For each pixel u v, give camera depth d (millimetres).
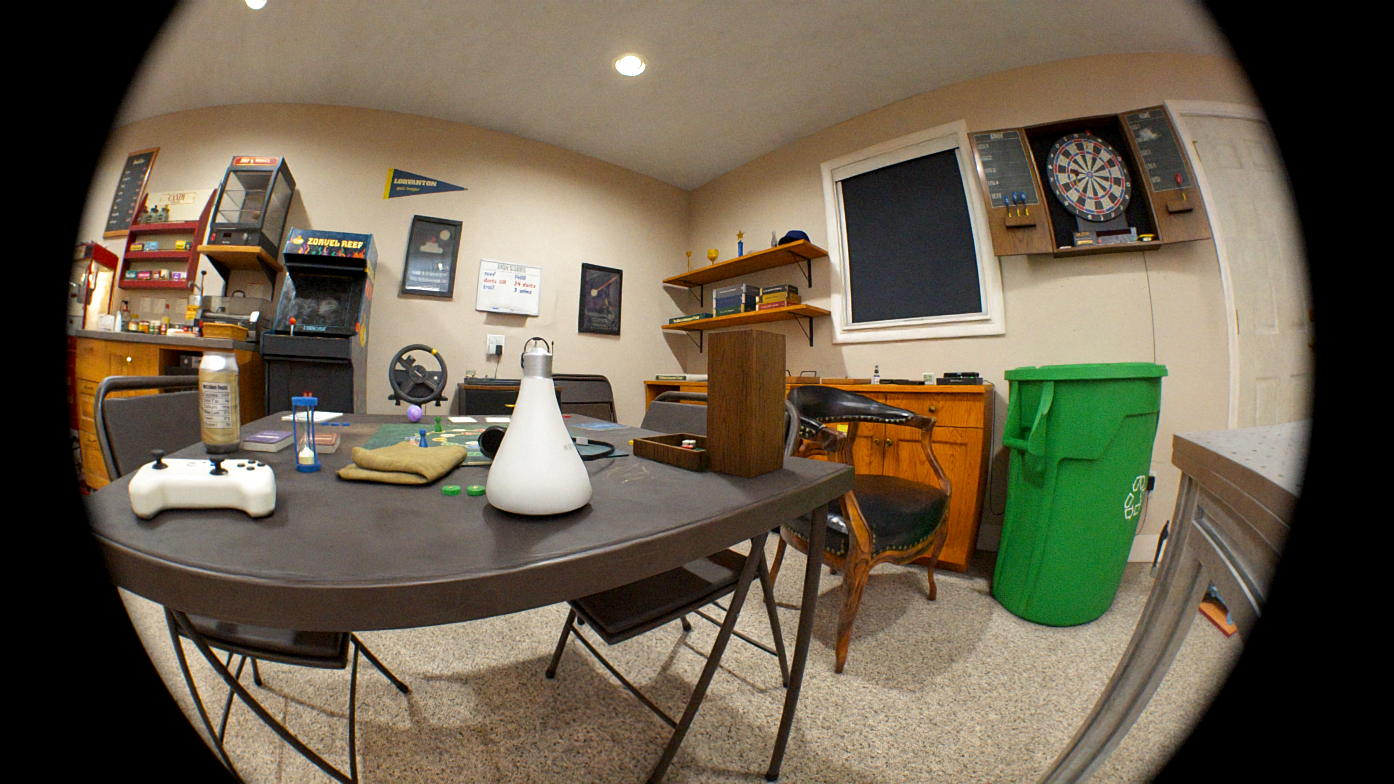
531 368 299
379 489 268
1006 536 945
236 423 230
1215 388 456
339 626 112
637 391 2832
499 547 211
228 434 211
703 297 3020
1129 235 819
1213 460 60
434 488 304
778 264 2402
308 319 1163
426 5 941
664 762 443
